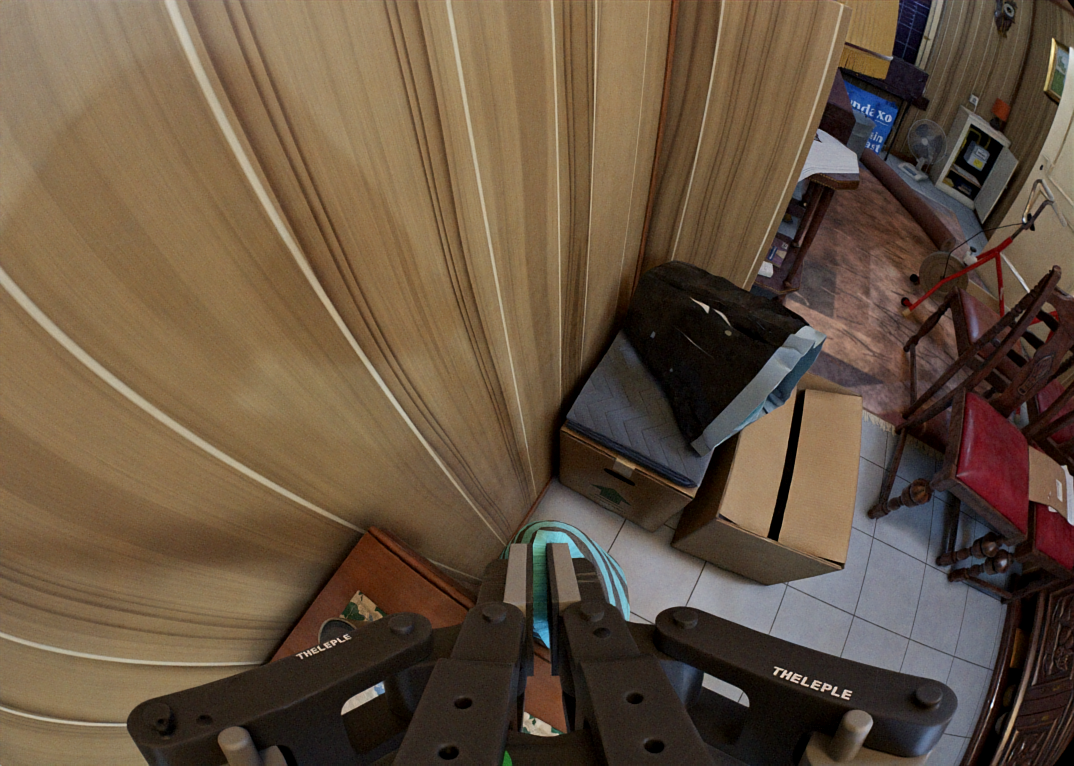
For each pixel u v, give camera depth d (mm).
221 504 232
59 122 72
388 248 286
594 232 657
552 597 82
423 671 62
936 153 2353
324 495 336
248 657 302
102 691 140
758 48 504
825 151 1147
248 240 186
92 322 123
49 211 85
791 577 887
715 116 657
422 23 203
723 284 738
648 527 1163
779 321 589
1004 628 674
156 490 181
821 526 788
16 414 92
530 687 303
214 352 194
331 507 351
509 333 539
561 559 102
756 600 1028
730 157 706
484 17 240
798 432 1219
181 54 104
